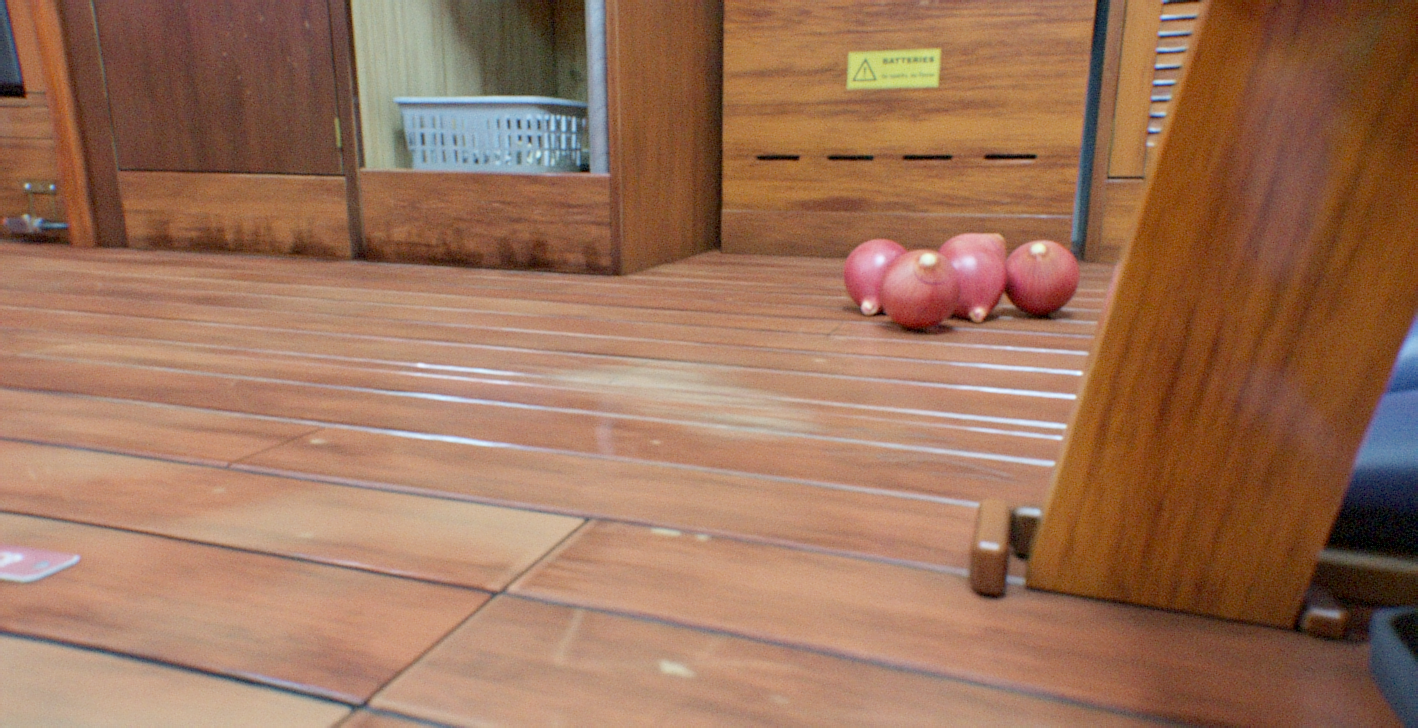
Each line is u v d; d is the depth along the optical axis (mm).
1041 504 377
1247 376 313
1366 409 304
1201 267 311
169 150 1428
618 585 352
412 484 459
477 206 1269
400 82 1401
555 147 1329
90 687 292
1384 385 301
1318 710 282
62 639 322
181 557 381
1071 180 1307
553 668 297
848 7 1362
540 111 1283
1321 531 315
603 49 1205
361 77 1323
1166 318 318
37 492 453
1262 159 300
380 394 626
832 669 297
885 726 269
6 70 1521
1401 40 284
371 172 1315
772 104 1426
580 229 1223
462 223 1282
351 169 1325
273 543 393
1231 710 280
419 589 352
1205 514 326
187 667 304
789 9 1391
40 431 546
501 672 295
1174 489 328
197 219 1437
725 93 1448
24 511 432
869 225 1408
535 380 664
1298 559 319
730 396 622
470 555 380
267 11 1320
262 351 762
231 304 980
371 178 1317
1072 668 300
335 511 427
